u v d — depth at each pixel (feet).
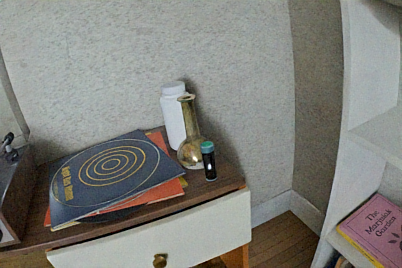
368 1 1.212
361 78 1.418
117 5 2.111
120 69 2.384
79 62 2.187
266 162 3.617
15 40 1.795
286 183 3.994
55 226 1.382
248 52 2.849
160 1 2.256
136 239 1.476
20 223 1.336
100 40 2.189
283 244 3.608
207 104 2.906
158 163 1.930
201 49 2.627
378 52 1.418
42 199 1.752
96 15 2.070
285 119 3.456
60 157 2.448
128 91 2.503
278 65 3.077
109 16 2.126
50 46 1.996
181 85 1.963
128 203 1.560
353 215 1.981
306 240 3.565
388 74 1.568
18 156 1.765
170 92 1.948
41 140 2.293
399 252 1.415
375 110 1.631
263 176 3.704
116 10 2.128
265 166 3.640
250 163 3.499
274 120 3.382
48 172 2.153
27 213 1.589
